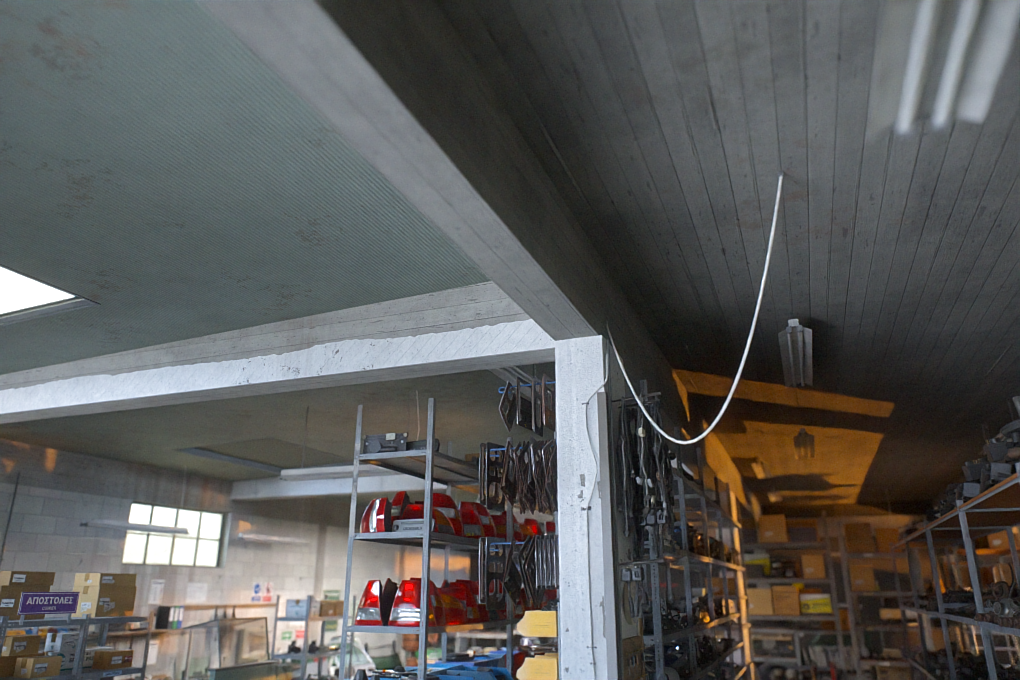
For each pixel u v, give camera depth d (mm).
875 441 9194
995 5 1220
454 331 4342
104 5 2291
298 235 3752
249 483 10954
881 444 9382
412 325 4469
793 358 5411
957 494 5025
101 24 2362
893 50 1317
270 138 2965
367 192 3376
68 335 5006
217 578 10570
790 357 5387
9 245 3760
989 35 1283
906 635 8653
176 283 4257
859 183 3359
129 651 5515
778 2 2325
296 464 10275
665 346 5621
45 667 4899
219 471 10171
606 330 4040
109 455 8919
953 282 4437
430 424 5094
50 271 4065
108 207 3434
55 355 5390
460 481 6523
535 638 13048
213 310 4660
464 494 13098
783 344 5125
